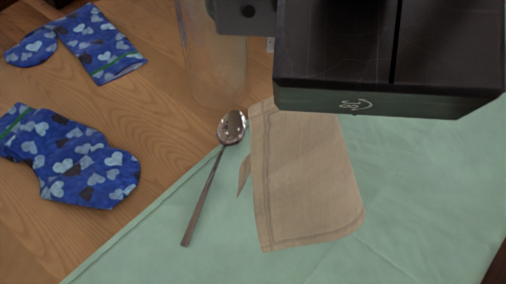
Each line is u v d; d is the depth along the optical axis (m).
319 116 0.289
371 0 0.086
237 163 0.608
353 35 0.086
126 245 0.543
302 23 0.087
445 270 0.517
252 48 0.737
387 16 0.086
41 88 0.695
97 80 0.695
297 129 0.281
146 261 0.531
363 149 0.617
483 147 0.615
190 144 0.629
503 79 0.083
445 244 0.536
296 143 0.293
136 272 0.524
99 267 0.528
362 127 0.639
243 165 0.359
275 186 0.324
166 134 0.639
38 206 0.577
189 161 0.612
